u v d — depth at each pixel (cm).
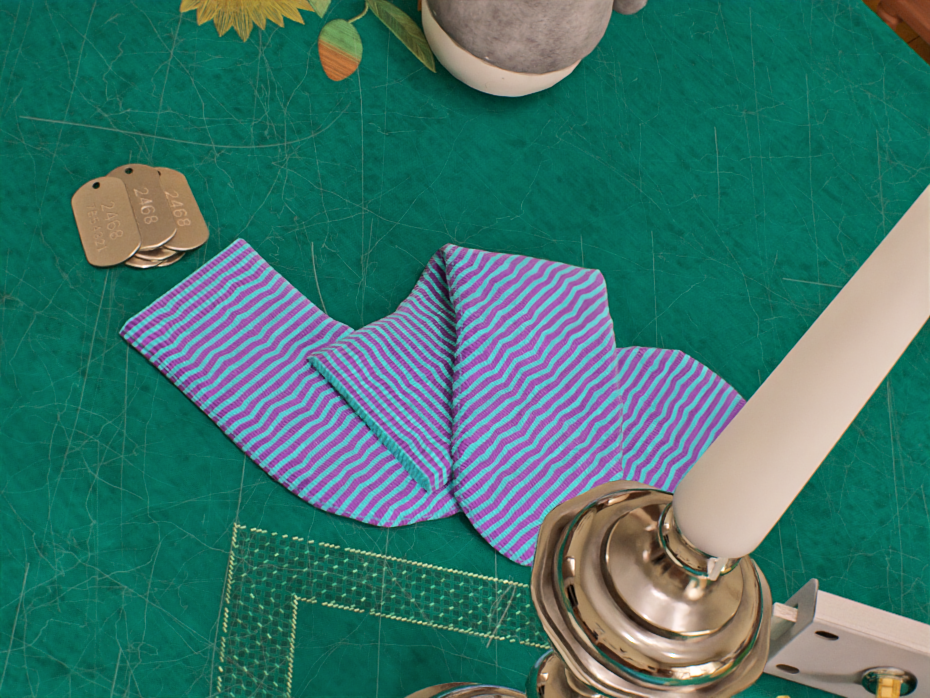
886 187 116.3
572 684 74.6
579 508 71.6
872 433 104.6
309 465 91.0
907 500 102.7
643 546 68.6
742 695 92.3
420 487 92.3
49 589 83.9
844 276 110.8
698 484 64.4
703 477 64.2
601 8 104.2
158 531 87.3
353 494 90.8
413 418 93.4
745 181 112.6
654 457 97.8
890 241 55.5
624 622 67.5
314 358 93.6
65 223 95.4
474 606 90.4
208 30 105.9
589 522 69.6
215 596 86.4
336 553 89.7
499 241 103.8
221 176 100.3
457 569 91.3
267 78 105.2
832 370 58.3
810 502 100.4
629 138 111.5
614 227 107.1
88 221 95.4
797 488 63.1
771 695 92.8
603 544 68.9
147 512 87.7
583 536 69.2
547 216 106.0
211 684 83.9
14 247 93.6
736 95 116.6
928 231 54.0
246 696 84.1
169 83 102.8
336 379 93.2
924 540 101.5
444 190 104.6
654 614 67.5
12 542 84.6
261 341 94.1
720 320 105.7
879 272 55.9
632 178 109.7
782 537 98.5
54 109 99.3
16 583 83.6
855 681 92.5
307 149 103.2
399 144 105.5
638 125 112.3
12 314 91.4
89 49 102.3
